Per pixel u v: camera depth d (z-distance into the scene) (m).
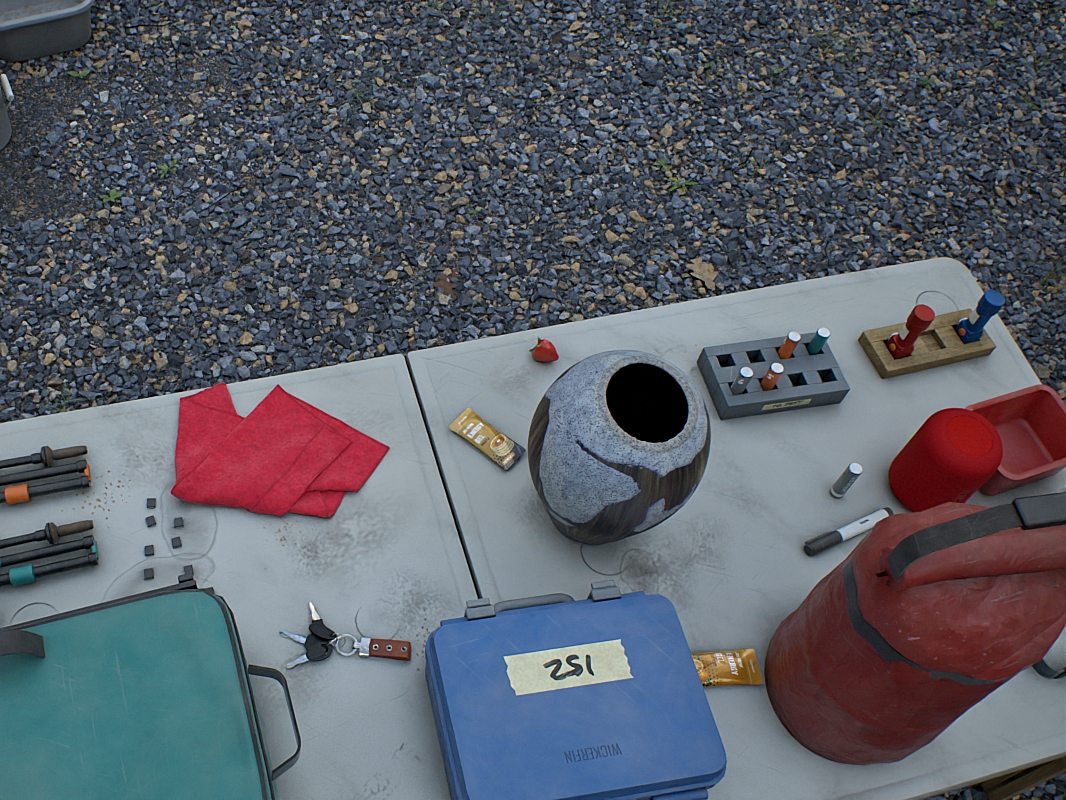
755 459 1.443
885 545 0.997
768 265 2.599
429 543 1.378
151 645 1.074
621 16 3.095
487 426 1.456
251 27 3.079
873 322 1.565
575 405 1.164
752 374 1.427
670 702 1.136
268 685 1.280
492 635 1.176
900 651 0.991
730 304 1.585
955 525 0.897
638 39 3.041
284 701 1.269
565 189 2.739
